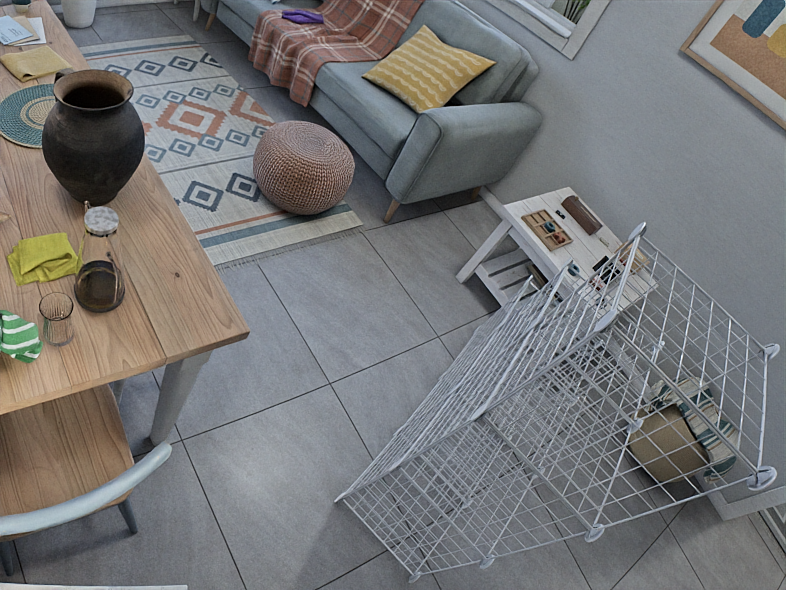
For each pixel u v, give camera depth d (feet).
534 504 4.714
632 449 4.960
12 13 5.566
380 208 7.406
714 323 4.391
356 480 4.855
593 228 5.228
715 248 4.236
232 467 5.028
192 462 5.052
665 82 4.331
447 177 6.318
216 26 10.773
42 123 4.188
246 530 4.652
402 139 6.310
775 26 2.959
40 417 3.740
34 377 2.852
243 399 5.478
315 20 8.128
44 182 3.781
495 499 4.774
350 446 5.172
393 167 6.549
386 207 7.431
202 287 3.265
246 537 4.612
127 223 3.563
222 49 10.083
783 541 4.072
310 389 5.568
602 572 4.182
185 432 5.240
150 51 9.806
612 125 5.208
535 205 5.557
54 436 3.659
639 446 4.833
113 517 4.703
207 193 7.325
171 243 3.471
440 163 5.972
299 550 4.532
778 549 4.035
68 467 3.528
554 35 5.568
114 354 2.959
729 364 4.251
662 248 4.935
